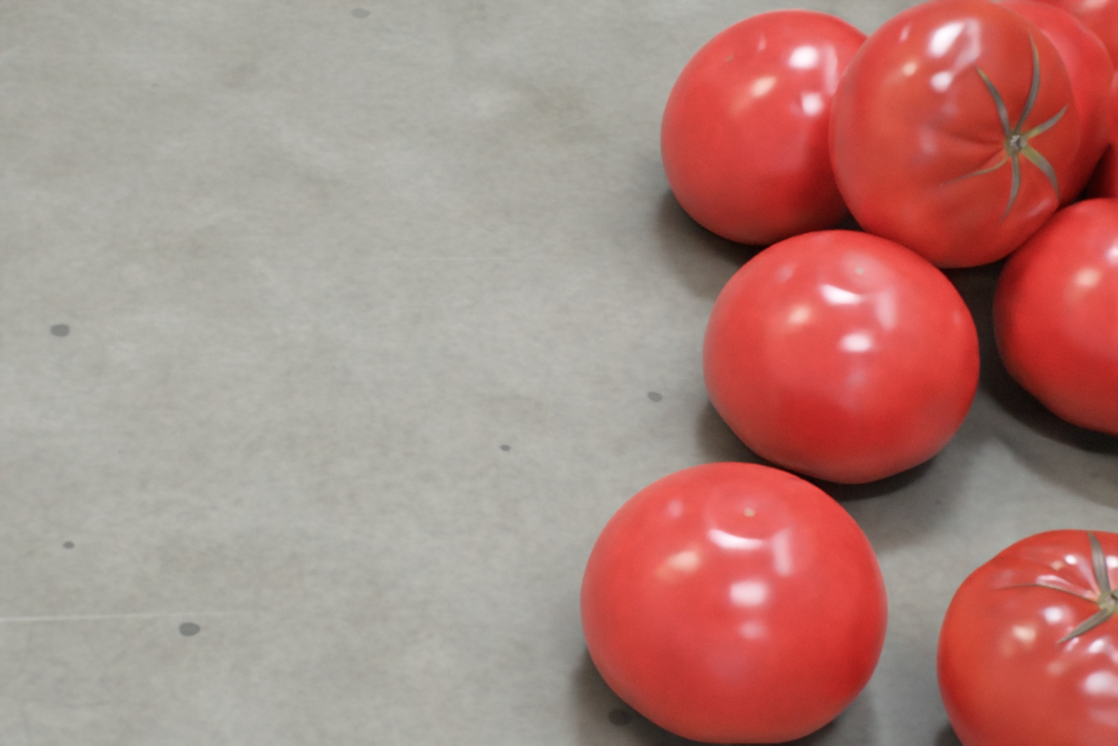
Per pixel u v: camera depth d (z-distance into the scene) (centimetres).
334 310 107.4
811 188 107.9
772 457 100.2
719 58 110.1
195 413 101.9
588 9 125.9
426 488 99.9
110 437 100.5
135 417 101.4
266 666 92.4
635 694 88.9
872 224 102.9
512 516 99.2
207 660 92.3
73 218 110.4
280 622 94.0
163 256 109.0
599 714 92.1
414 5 124.9
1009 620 87.0
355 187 113.7
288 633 93.6
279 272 108.9
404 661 93.1
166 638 92.9
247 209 111.9
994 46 101.2
